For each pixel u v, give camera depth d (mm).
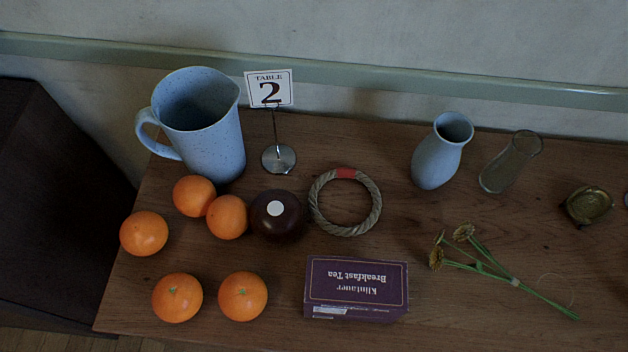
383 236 763
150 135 1090
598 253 755
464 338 683
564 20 641
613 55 691
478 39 691
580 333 690
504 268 739
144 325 684
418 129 875
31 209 907
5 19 769
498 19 652
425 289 719
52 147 955
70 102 992
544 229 775
